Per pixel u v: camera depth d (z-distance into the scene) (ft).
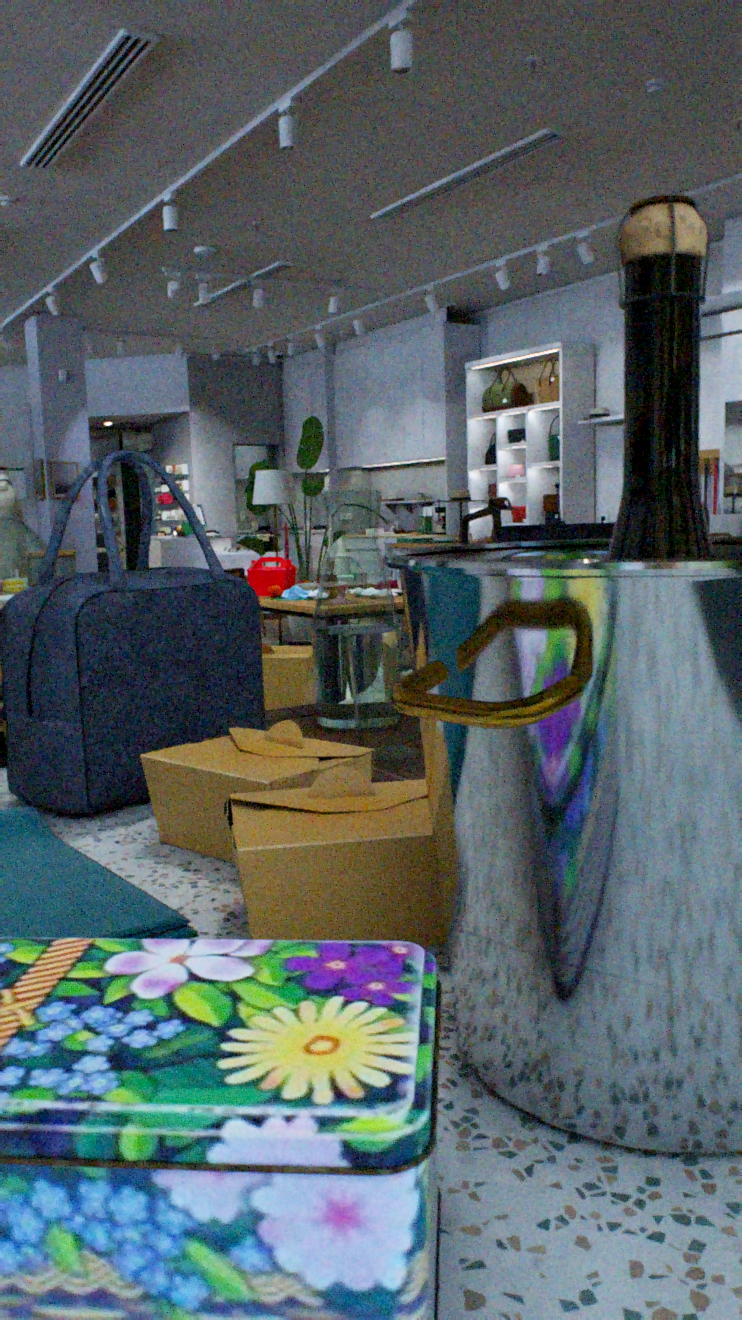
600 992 1.116
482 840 1.179
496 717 0.981
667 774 1.028
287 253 25.591
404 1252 0.777
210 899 1.984
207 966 1.026
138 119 16.656
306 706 3.624
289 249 25.212
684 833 1.040
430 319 33.592
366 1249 0.772
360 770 2.260
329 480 40.188
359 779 1.929
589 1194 1.091
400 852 1.685
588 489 29.801
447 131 17.623
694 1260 0.987
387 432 36.313
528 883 1.136
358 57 14.627
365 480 40.358
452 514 33.904
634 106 16.683
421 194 20.877
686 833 1.040
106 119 16.604
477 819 1.178
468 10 13.307
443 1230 1.042
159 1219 0.783
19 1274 0.801
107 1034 0.893
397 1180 0.765
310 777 2.143
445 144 18.254
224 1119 0.774
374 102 16.277
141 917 1.833
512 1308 0.934
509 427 31.633
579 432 29.362
